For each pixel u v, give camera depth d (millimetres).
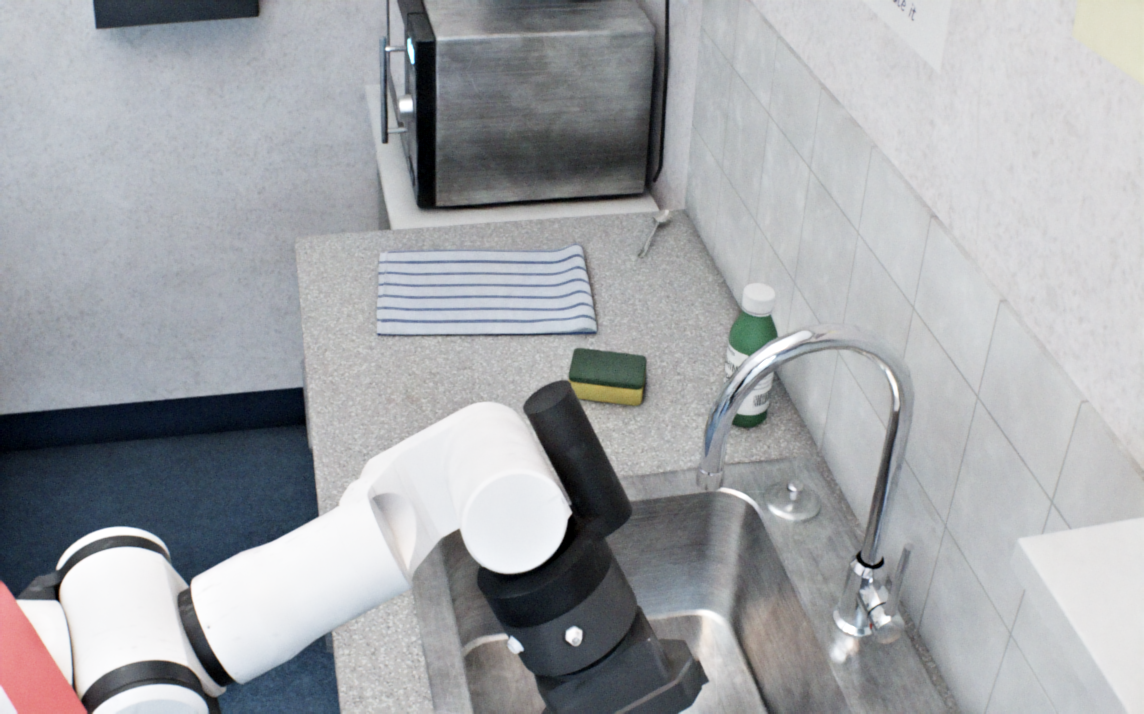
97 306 2872
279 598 825
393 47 2181
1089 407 1067
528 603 854
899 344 1409
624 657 897
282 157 2793
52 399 2967
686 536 1610
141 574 823
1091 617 753
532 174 2206
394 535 890
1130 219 999
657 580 1633
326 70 2715
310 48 2682
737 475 1606
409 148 2245
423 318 1836
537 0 2197
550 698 899
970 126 1237
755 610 1572
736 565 1616
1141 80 965
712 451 1233
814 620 1416
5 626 771
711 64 1940
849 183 1502
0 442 2989
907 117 1365
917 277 1355
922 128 1335
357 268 1944
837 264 1555
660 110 2253
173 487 2946
